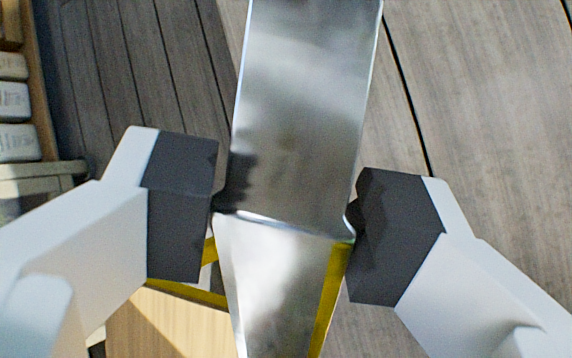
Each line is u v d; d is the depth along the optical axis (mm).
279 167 62
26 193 1161
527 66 225
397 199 64
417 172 258
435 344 63
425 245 61
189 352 594
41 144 1308
